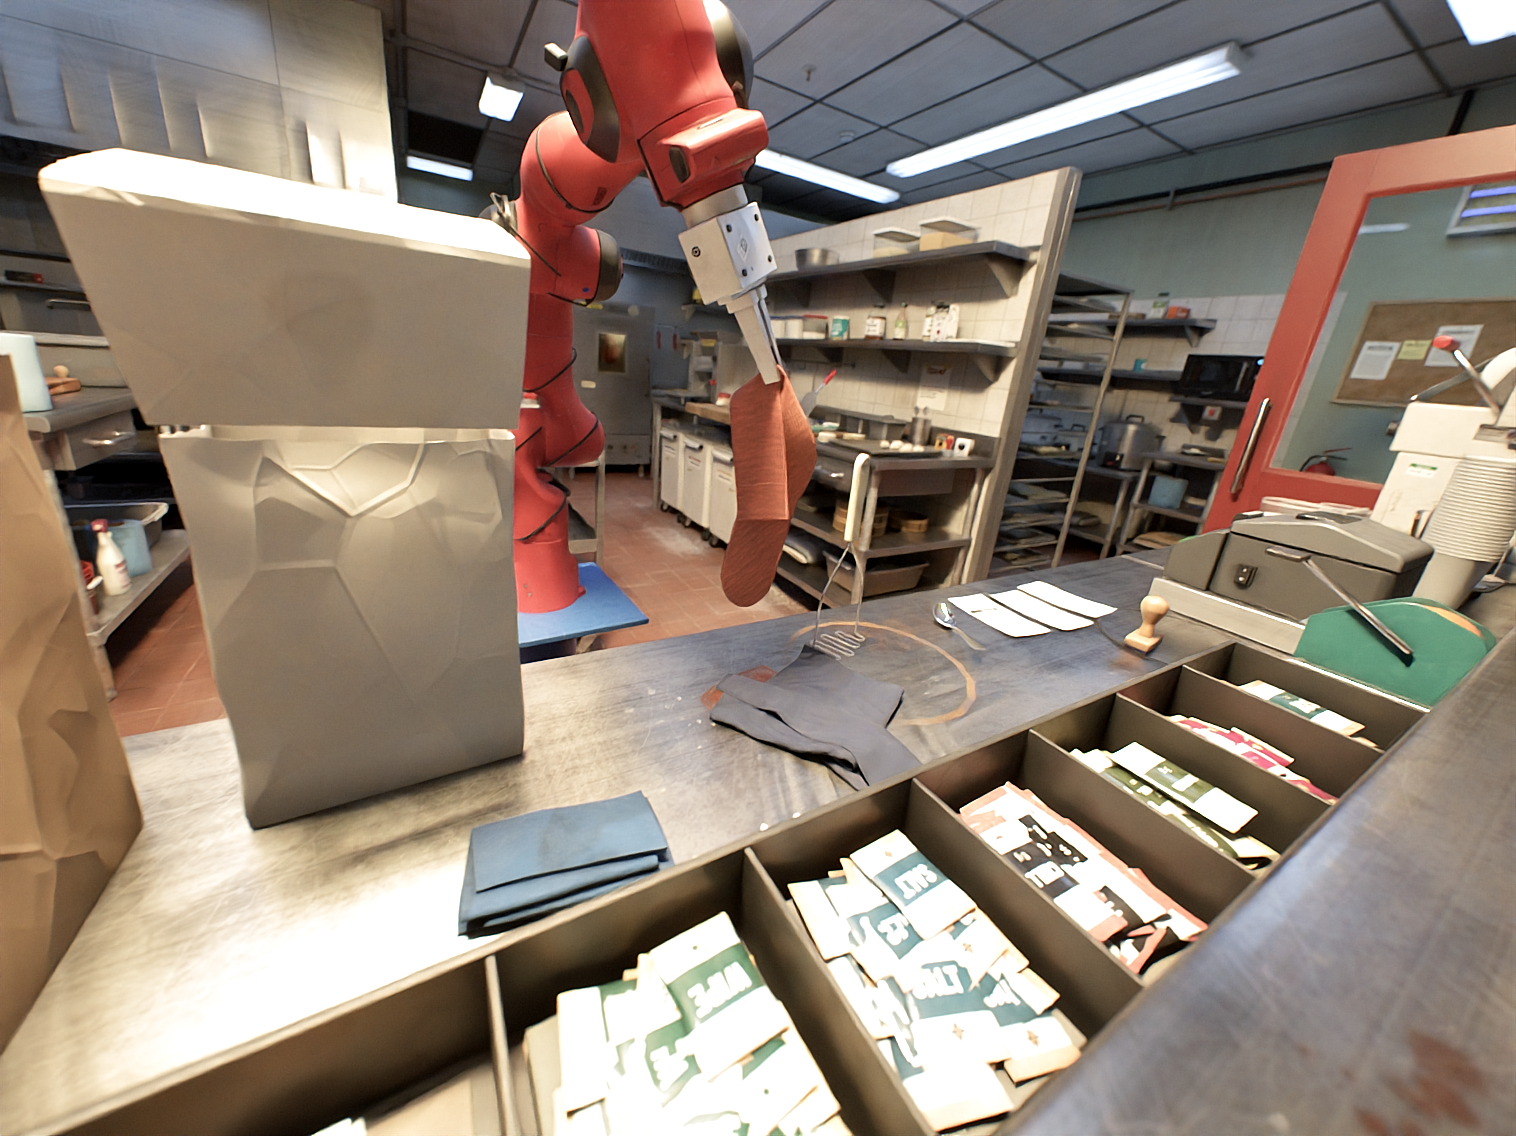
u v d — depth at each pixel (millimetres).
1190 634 837
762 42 3128
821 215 6546
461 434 466
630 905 284
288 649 351
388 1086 243
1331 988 184
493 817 402
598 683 575
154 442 3313
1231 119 3484
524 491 1015
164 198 234
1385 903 218
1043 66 3099
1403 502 1419
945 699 605
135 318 254
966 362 2725
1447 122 3047
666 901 296
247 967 296
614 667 607
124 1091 193
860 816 365
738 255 469
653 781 450
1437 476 1368
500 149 5312
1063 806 430
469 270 300
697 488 3843
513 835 363
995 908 331
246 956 301
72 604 316
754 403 559
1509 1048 171
